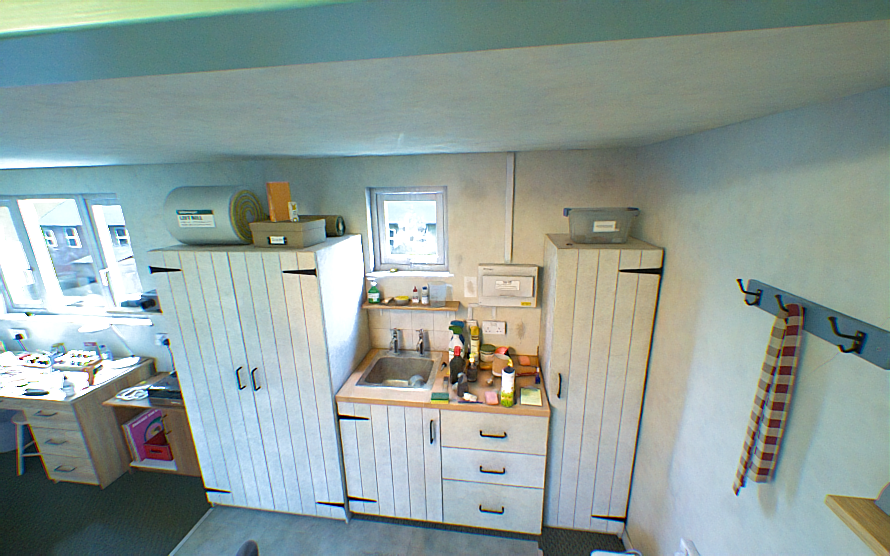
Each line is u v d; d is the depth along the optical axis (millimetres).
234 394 2060
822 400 841
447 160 2154
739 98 795
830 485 817
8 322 3026
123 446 2592
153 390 2561
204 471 2262
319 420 2020
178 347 2030
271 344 1931
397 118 946
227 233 1906
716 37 442
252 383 2020
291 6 252
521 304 2236
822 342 843
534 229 2186
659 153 1723
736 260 1153
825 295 838
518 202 2158
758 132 1066
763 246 1036
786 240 954
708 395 1290
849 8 271
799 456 901
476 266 2301
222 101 715
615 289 1701
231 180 2391
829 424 822
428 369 2398
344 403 2010
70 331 2952
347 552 2047
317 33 295
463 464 1999
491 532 2148
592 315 1750
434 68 538
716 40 452
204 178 2416
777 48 486
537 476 1948
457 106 812
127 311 2415
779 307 951
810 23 297
